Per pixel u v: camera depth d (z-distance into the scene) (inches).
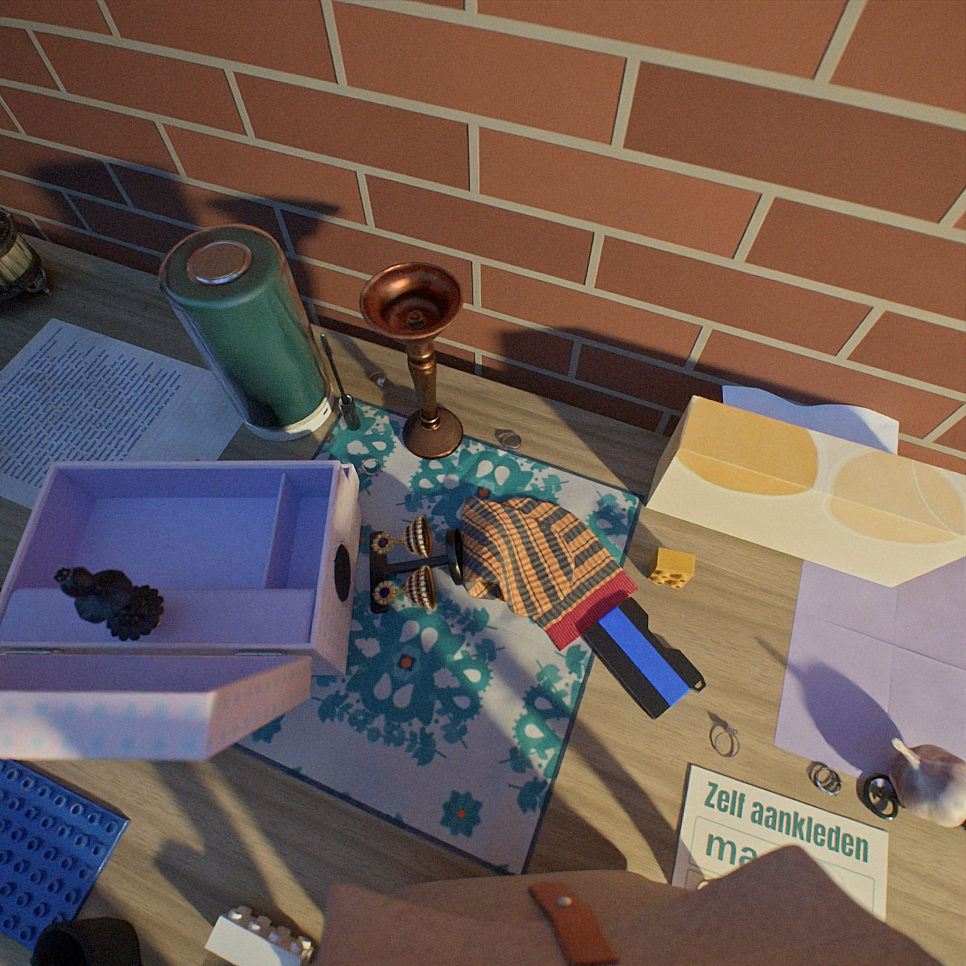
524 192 18.59
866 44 12.36
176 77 19.85
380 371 25.48
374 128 18.67
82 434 24.01
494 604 20.60
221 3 17.02
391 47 16.28
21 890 16.42
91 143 24.25
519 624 20.26
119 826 17.20
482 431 24.01
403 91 17.25
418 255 22.66
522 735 18.59
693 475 19.06
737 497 19.26
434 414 22.42
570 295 21.47
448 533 19.95
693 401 18.65
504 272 21.74
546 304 22.29
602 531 21.88
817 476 17.46
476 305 23.79
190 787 17.92
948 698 19.05
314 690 19.25
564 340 23.56
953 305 16.35
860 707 18.94
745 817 17.44
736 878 9.86
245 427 24.15
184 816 17.55
